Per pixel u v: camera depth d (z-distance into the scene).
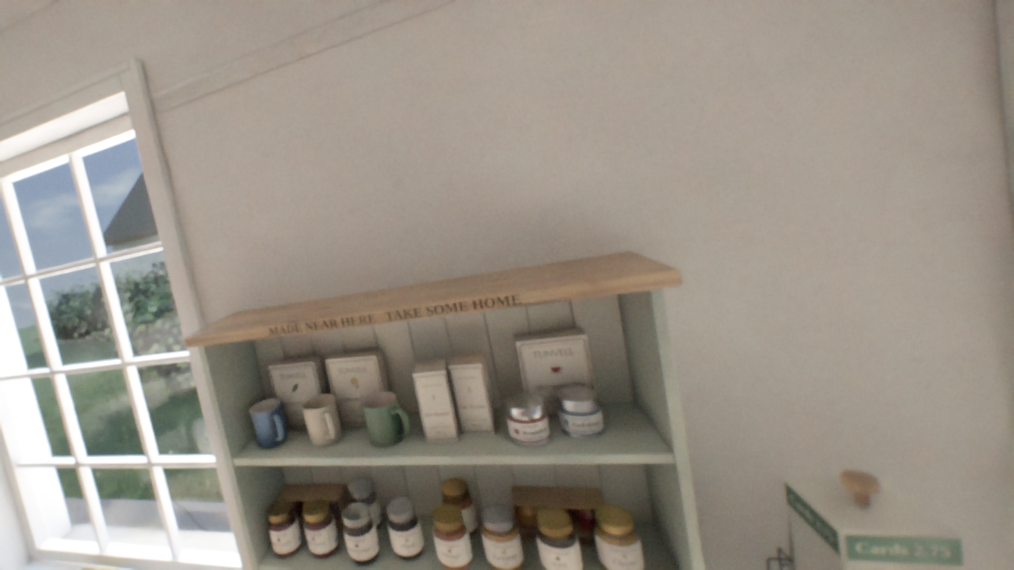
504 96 0.887
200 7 1.081
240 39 1.059
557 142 0.867
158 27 1.130
